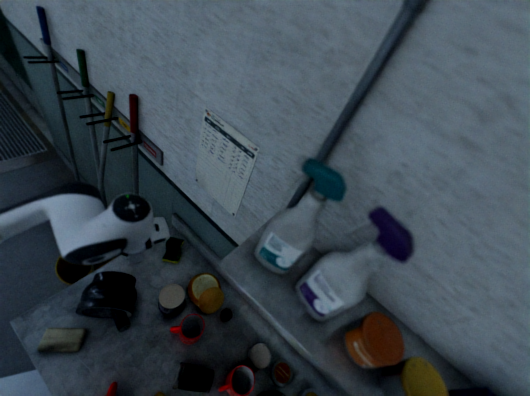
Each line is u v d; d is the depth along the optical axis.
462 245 0.389
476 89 0.295
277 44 0.432
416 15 0.299
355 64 0.369
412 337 0.518
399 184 0.411
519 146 0.293
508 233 0.341
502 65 0.272
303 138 0.489
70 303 0.764
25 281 1.450
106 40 0.787
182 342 0.796
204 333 0.836
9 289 1.396
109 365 0.693
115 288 0.705
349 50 0.365
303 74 0.428
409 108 0.351
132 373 0.698
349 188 0.475
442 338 0.494
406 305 0.514
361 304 0.536
